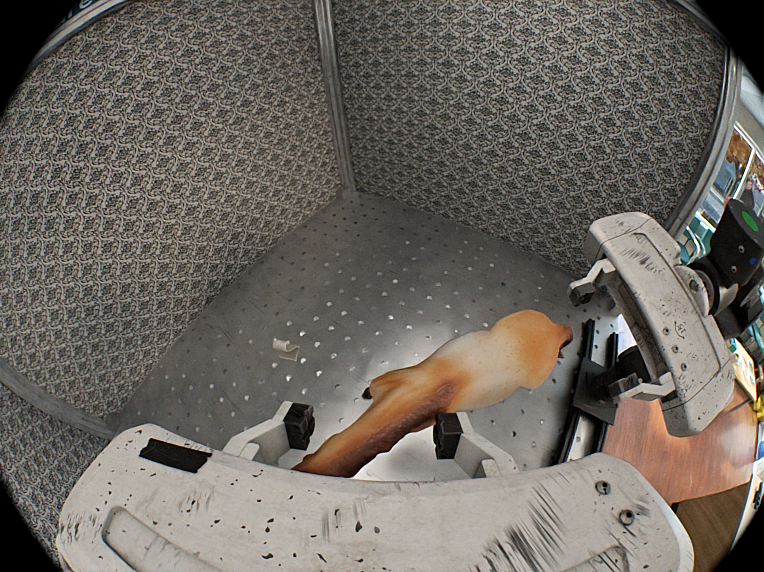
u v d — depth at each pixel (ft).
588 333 1.580
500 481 0.191
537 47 0.902
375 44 1.440
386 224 2.556
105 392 1.152
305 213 2.640
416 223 2.545
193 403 1.453
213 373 1.612
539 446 1.211
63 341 0.749
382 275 2.122
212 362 1.669
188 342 1.783
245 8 0.809
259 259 2.355
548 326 0.442
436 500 0.175
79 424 0.803
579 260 1.889
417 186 2.460
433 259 2.210
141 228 1.192
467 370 0.413
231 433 1.342
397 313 1.882
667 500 1.770
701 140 0.477
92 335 1.006
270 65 1.348
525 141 1.499
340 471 0.272
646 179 1.029
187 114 1.084
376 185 2.772
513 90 1.253
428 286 2.025
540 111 1.256
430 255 2.243
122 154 0.826
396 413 0.339
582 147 1.243
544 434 1.252
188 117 1.104
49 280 0.585
